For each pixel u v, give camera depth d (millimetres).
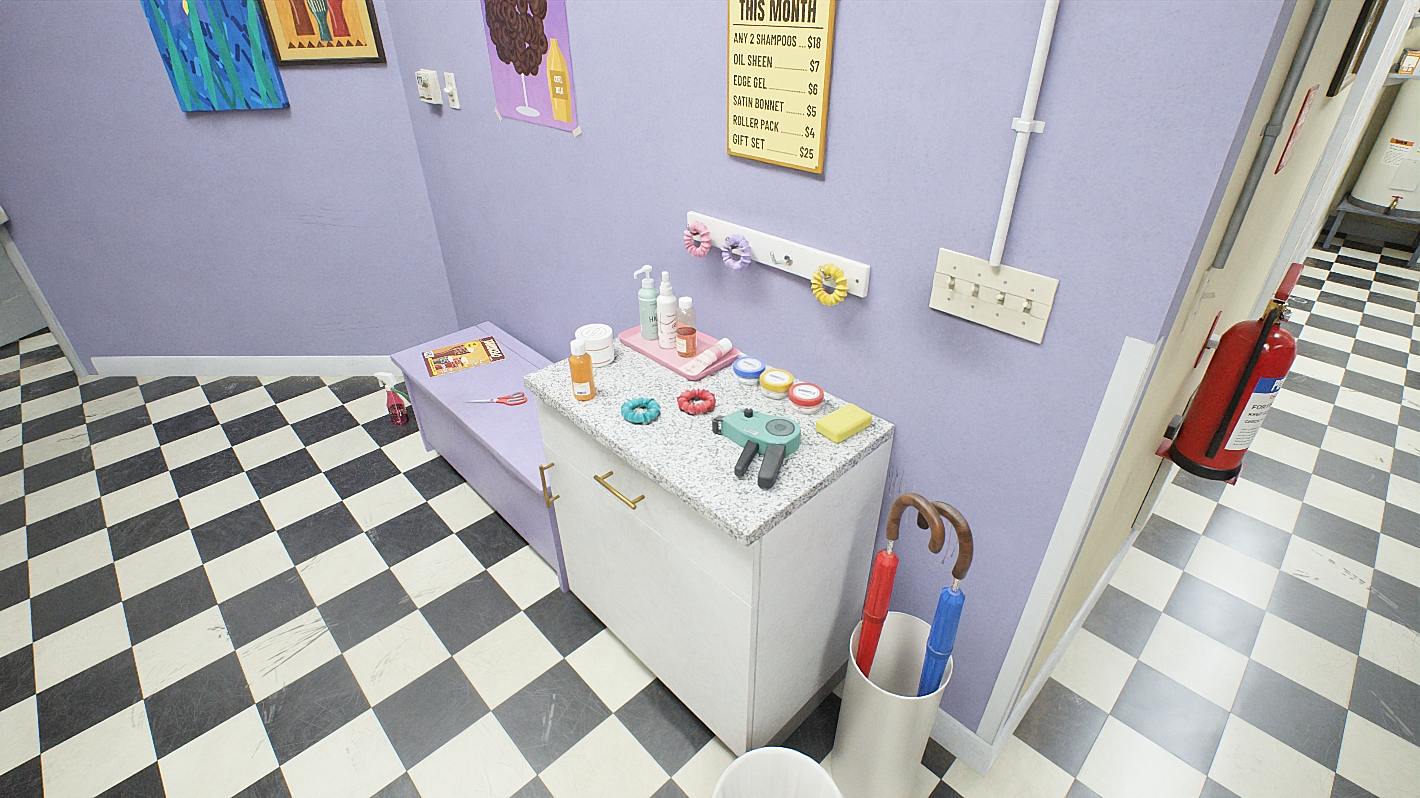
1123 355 987
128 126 2634
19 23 2427
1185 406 1792
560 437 1576
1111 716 1692
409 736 1672
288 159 2701
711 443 1320
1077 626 1833
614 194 1792
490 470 2183
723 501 1172
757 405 1437
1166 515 2334
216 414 2968
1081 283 995
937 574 1447
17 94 2567
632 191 1728
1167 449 1659
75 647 1894
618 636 1814
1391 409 2891
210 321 3118
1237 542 2213
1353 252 4623
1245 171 969
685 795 1545
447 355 2459
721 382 1521
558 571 2029
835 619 1564
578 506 1661
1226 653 1843
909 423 1345
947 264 1142
